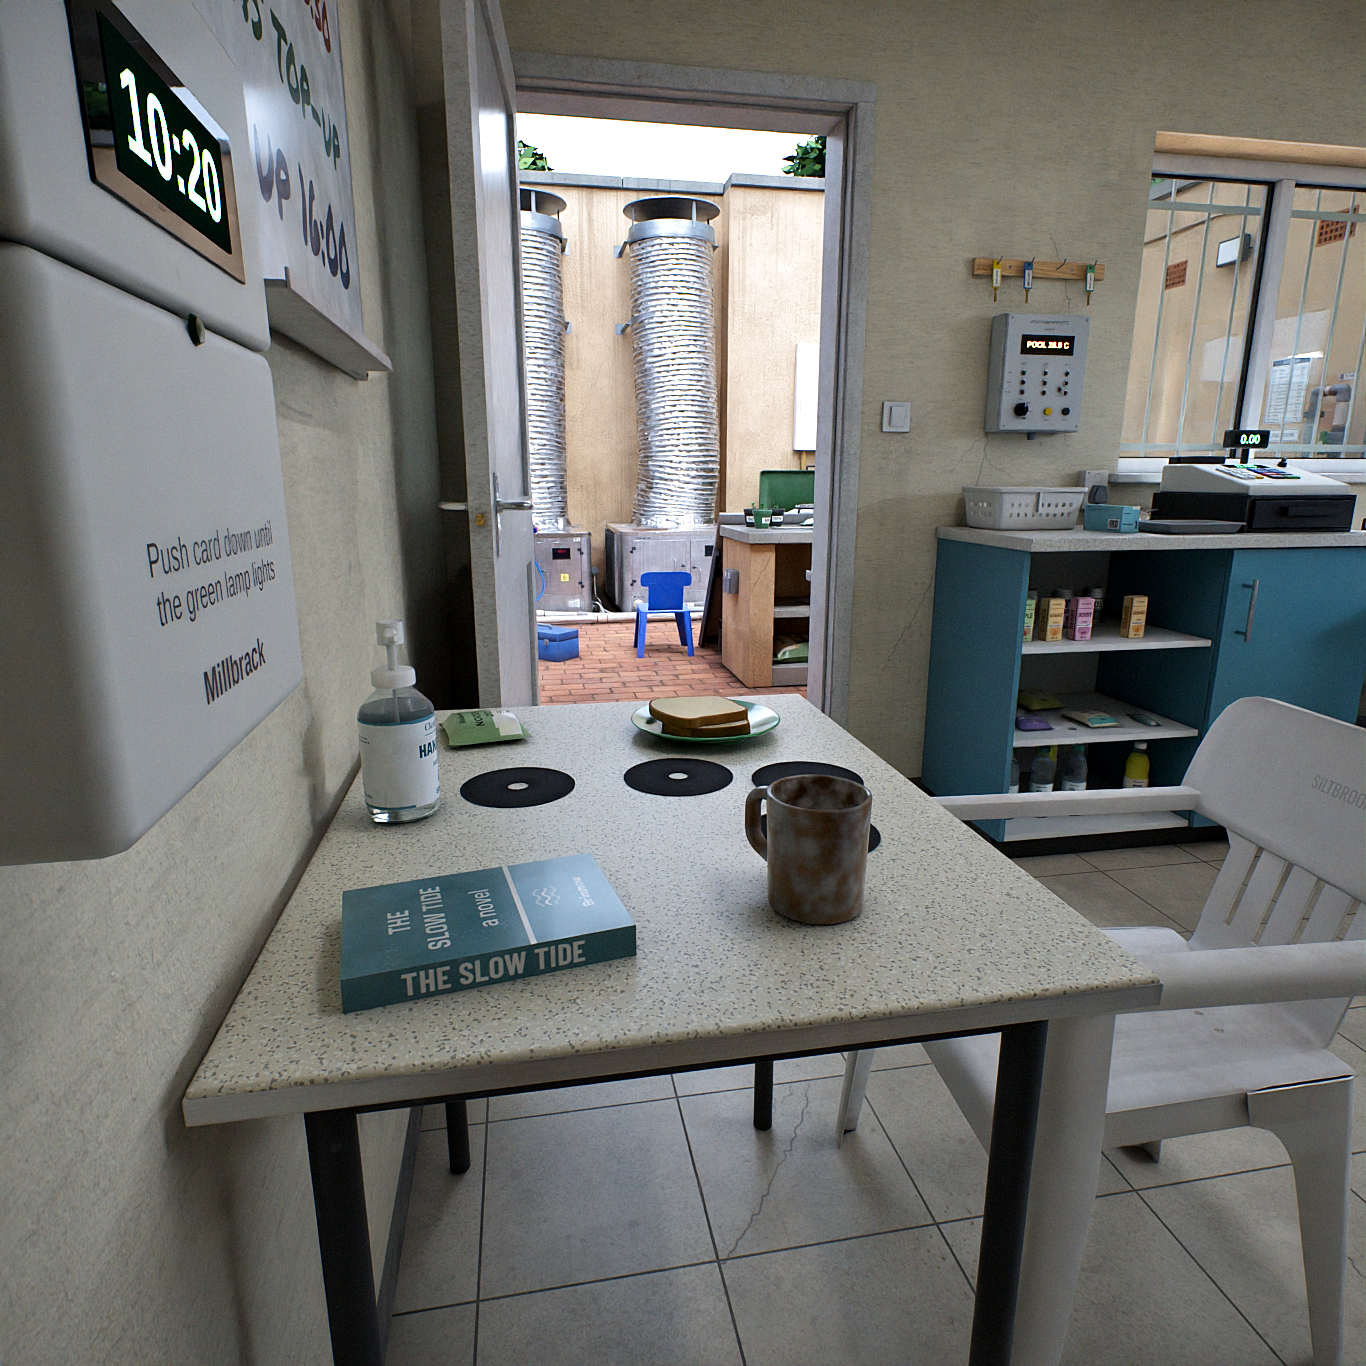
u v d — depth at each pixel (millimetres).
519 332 2197
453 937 591
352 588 1073
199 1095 479
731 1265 1196
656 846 793
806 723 1185
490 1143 1414
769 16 2236
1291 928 1087
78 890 401
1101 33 2400
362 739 826
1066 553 2733
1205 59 2470
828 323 2583
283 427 788
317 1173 554
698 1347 1084
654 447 6955
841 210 2422
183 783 248
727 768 1000
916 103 2352
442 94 2141
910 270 2453
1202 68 2474
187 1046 516
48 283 188
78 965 398
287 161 787
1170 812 2545
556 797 910
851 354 2465
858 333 2453
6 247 182
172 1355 478
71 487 195
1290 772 1143
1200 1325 1112
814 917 651
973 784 2502
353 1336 586
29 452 189
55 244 193
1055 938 636
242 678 302
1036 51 2379
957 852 781
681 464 6917
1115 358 2628
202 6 579
